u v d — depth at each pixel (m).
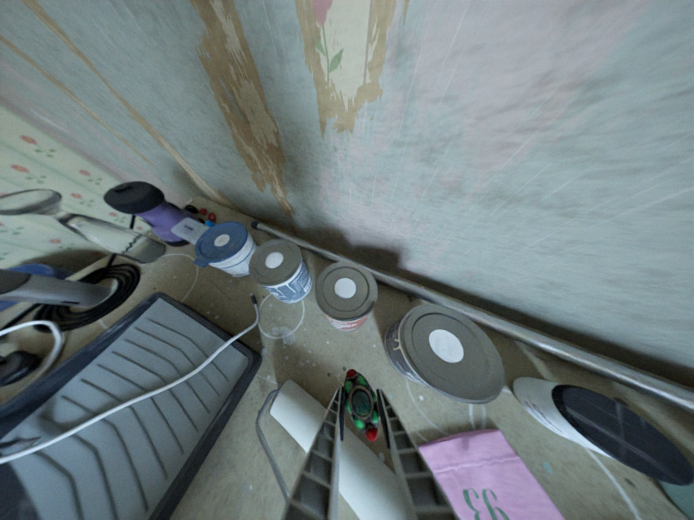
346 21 0.165
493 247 0.258
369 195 0.288
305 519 0.081
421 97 0.172
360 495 0.218
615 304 0.259
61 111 0.745
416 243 0.324
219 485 0.272
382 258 0.423
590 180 0.174
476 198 0.216
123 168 1.018
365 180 0.269
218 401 0.279
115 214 1.272
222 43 0.233
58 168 1.089
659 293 0.231
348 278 0.277
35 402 0.326
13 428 0.324
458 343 0.214
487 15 0.137
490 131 0.170
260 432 0.270
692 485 0.237
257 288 0.424
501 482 0.244
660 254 0.202
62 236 1.170
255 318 0.385
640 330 0.277
